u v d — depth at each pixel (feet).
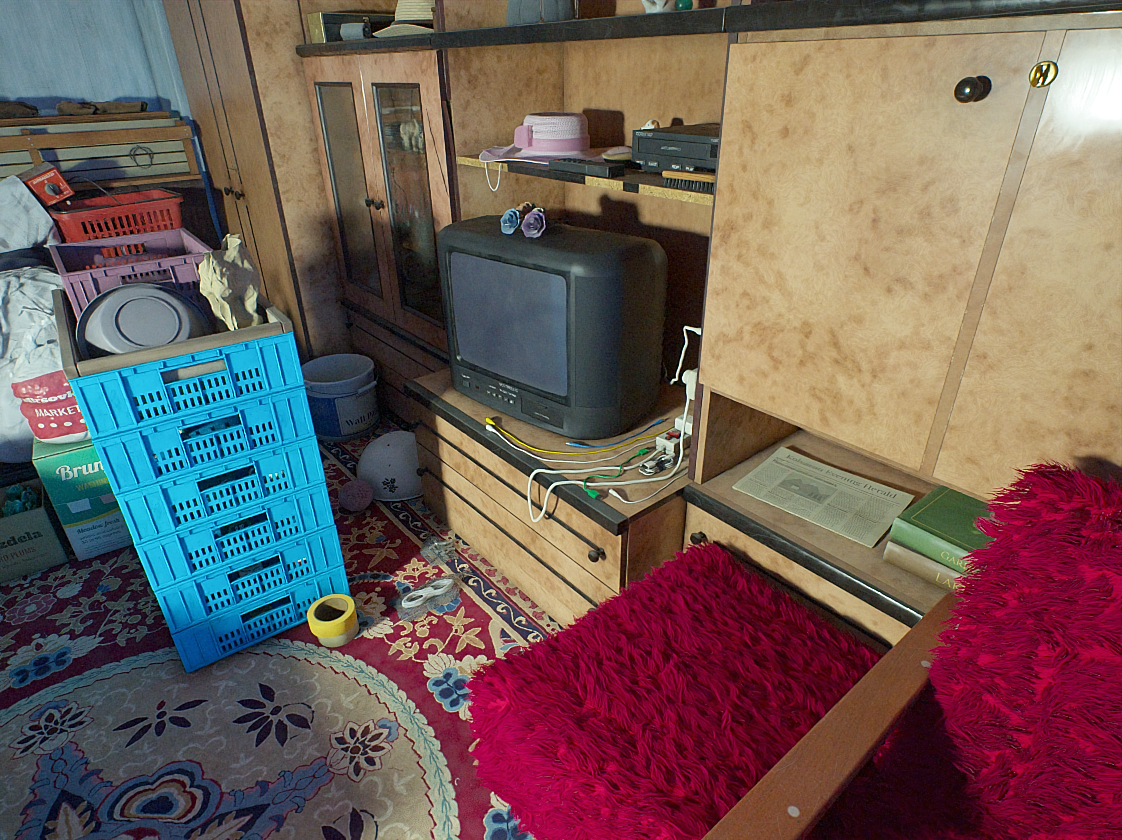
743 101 3.466
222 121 8.392
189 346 4.222
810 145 3.265
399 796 4.255
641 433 5.398
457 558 6.311
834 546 4.104
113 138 8.525
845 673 3.502
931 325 3.093
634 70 5.558
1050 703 2.472
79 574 6.190
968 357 3.012
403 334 7.559
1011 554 2.543
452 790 4.285
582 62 5.975
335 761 4.477
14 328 6.287
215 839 4.034
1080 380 2.709
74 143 8.295
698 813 2.860
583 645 3.725
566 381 5.139
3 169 8.236
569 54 6.065
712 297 4.031
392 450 7.176
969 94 2.611
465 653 5.286
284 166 7.714
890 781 2.684
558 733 3.250
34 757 4.536
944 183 2.864
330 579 5.552
